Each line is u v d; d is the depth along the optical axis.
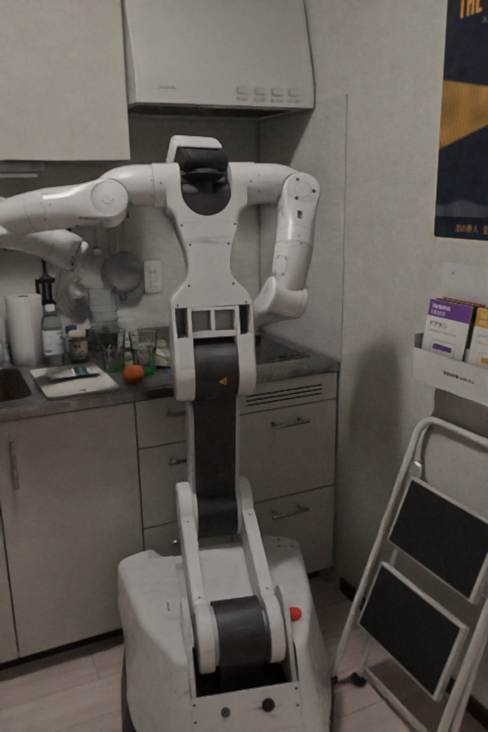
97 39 1.876
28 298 2.152
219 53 1.980
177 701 1.489
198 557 1.647
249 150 2.509
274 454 2.175
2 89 1.804
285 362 2.194
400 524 1.793
